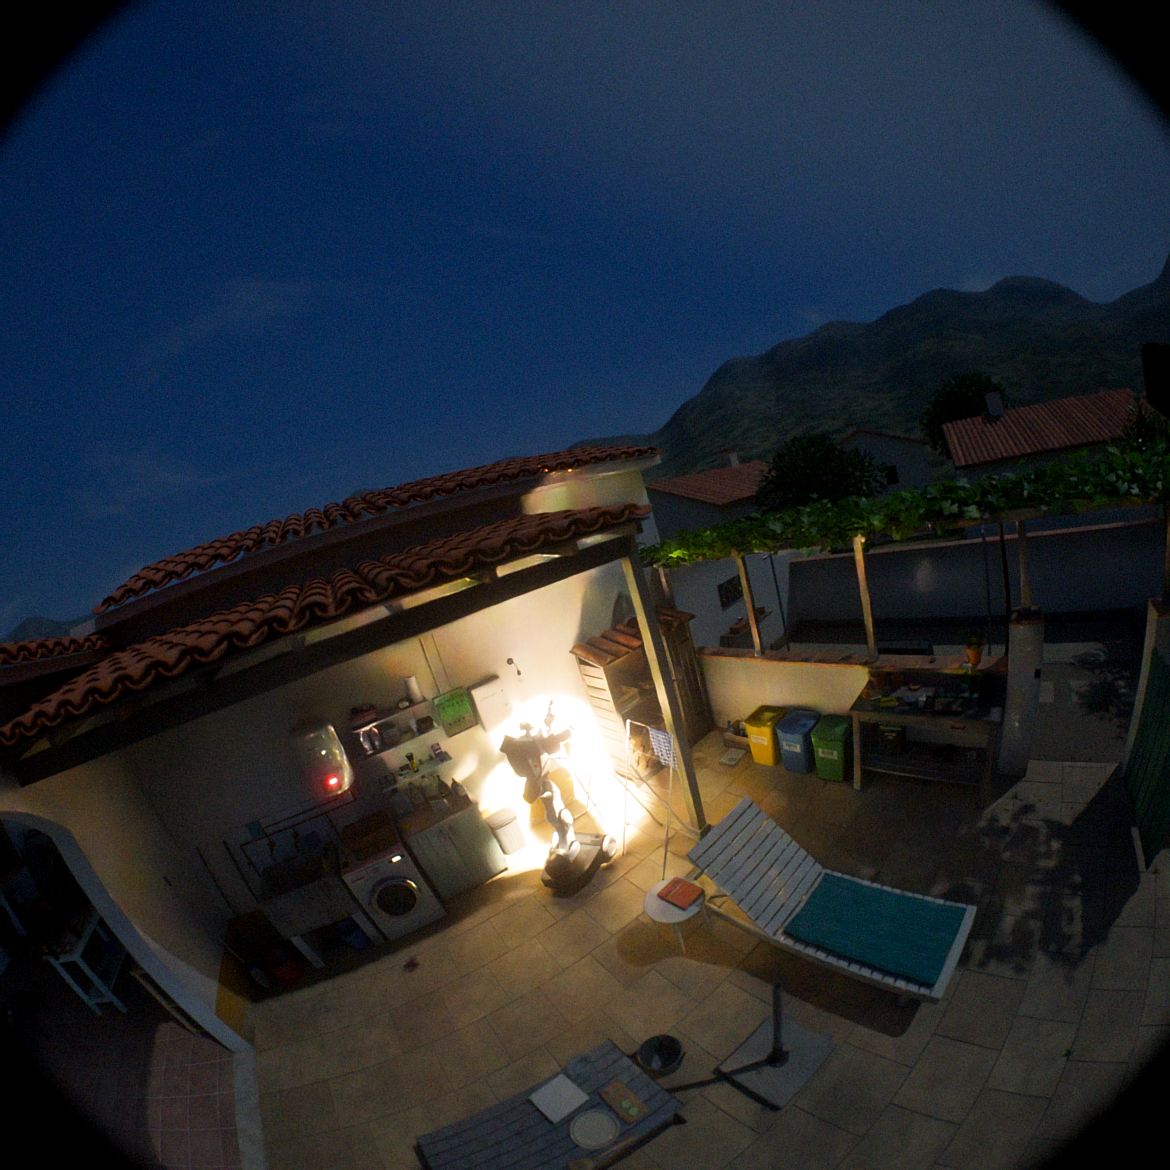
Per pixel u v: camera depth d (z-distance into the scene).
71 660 1.302
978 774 2.112
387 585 1.925
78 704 0.887
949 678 2.537
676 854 3.097
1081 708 2.038
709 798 3.706
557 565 2.615
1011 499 1.887
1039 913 0.954
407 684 3.341
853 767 3.280
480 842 3.259
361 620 3.306
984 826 1.851
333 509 3.193
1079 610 3.045
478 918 2.798
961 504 2.145
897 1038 0.871
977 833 1.841
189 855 2.072
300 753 2.589
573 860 3.160
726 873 2.089
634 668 4.900
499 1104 0.891
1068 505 1.449
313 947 2.227
